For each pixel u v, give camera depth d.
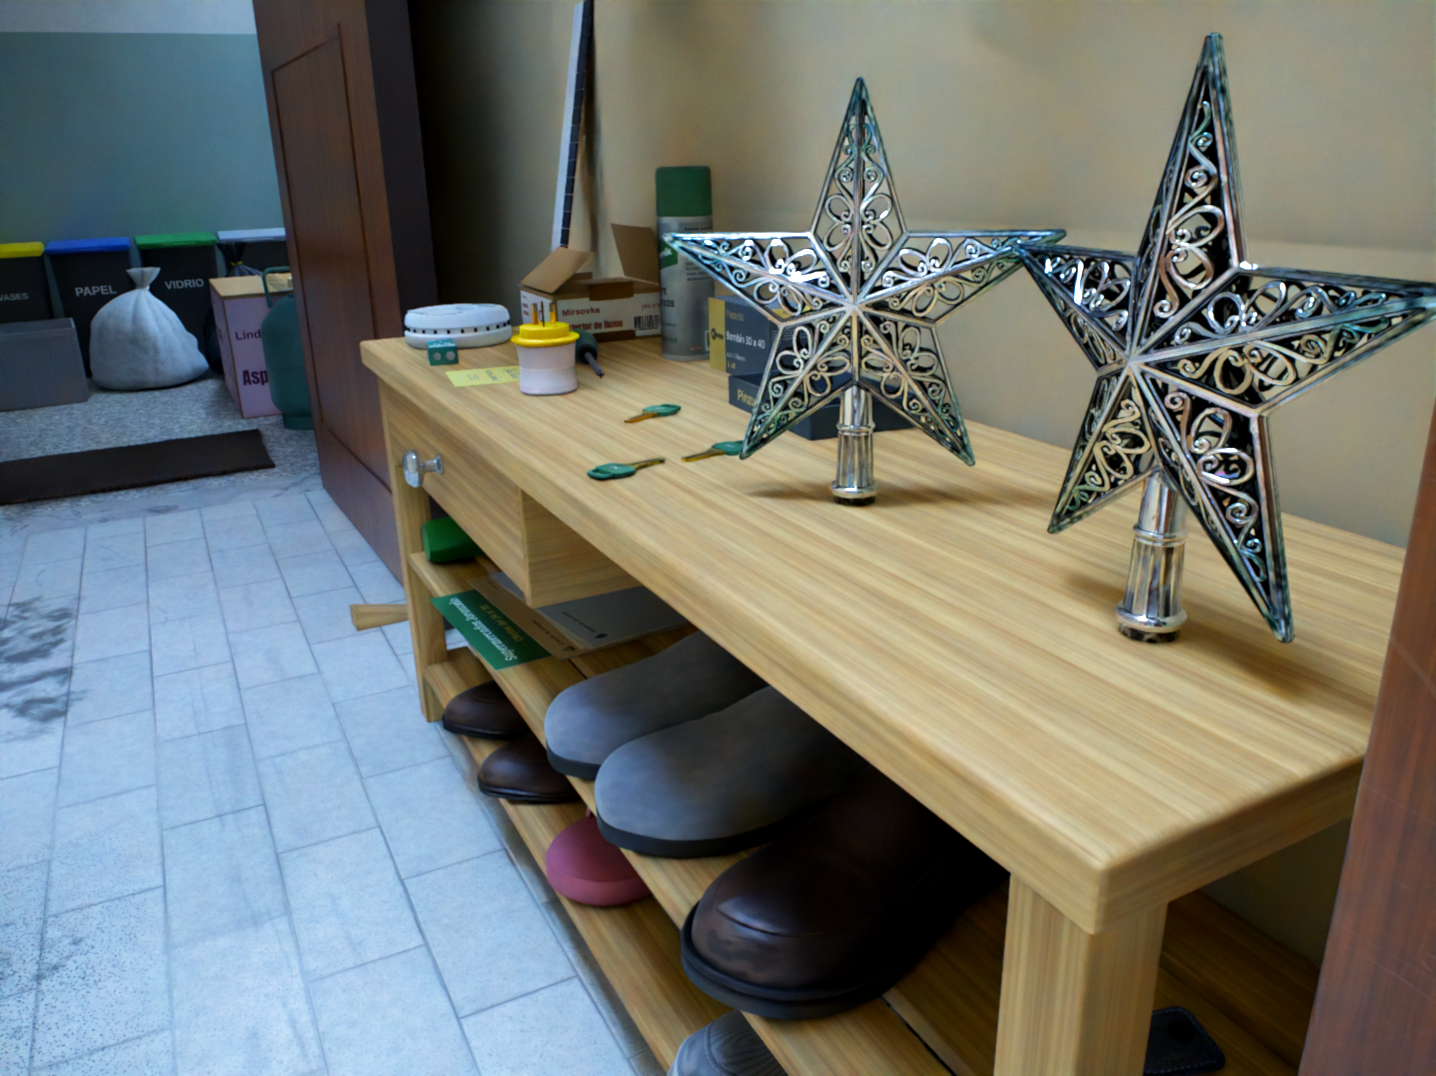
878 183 0.520
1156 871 0.293
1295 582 0.457
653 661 0.795
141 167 3.729
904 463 0.649
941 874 0.589
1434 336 0.486
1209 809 0.302
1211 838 0.301
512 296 1.715
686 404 0.820
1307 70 0.516
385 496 1.645
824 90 0.872
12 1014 0.845
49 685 1.402
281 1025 0.832
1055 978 0.324
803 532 0.534
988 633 0.416
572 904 0.848
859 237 0.521
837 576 0.477
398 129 1.305
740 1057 0.618
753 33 0.951
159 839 1.070
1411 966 0.209
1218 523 0.359
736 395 0.800
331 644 1.506
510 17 1.500
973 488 0.597
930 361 0.813
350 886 0.994
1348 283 0.309
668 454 0.682
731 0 0.973
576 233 1.418
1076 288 0.409
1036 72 0.669
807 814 0.697
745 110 0.986
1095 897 0.285
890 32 0.786
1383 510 0.522
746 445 0.578
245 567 1.808
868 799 0.599
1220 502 0.360
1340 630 0.410
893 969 0.559
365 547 1.889
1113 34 0.613
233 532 1.986
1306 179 0.527
